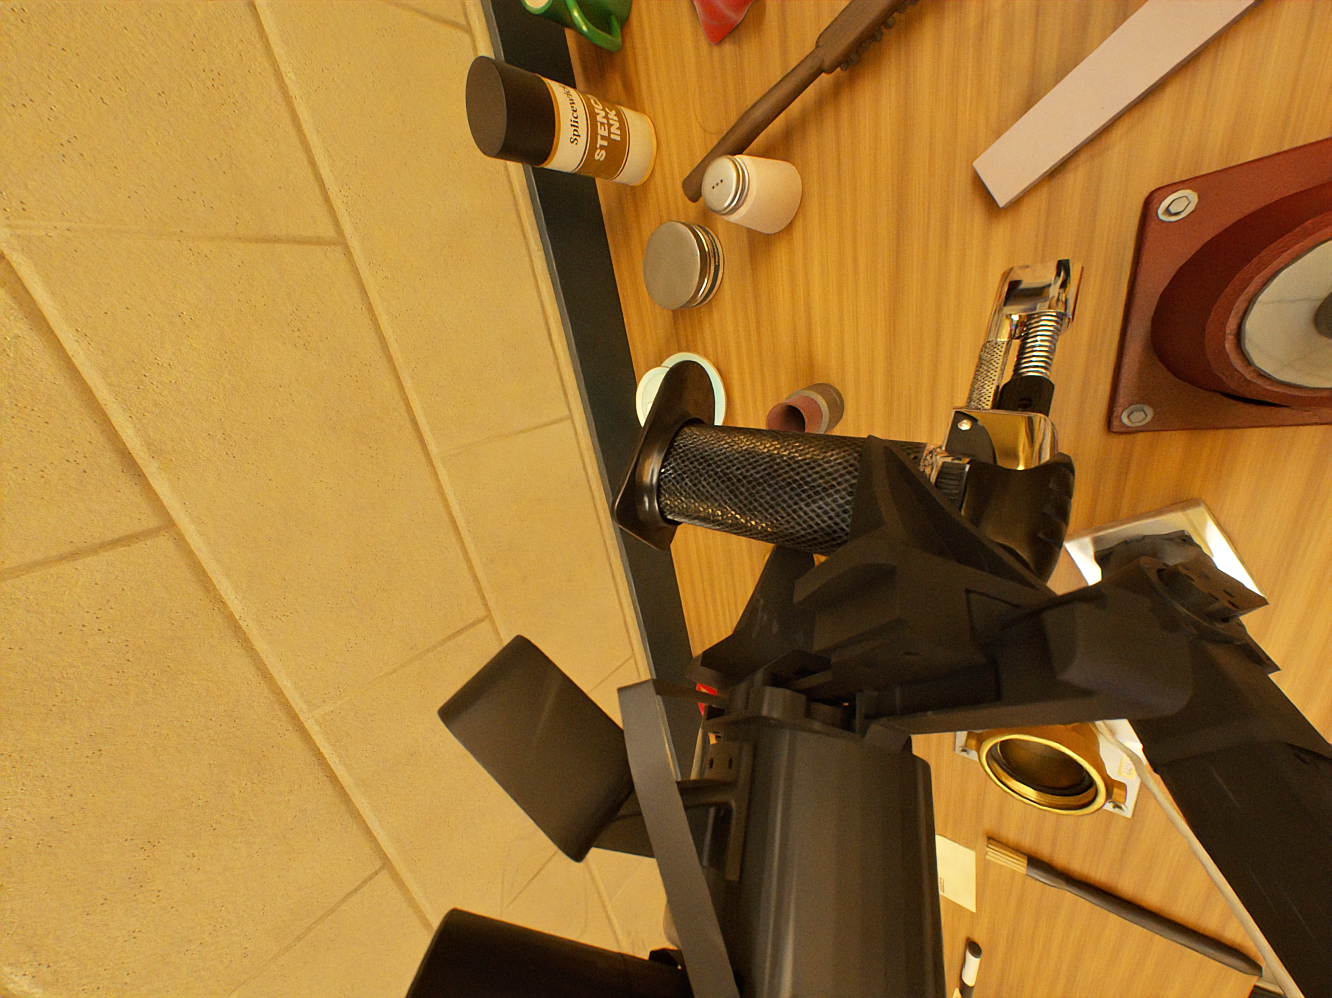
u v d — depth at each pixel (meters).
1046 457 0.137
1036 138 0.295
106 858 0.327
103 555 0.312
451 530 0.492
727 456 0.185
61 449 0.294
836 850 0.092
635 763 0.090
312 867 0.425
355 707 0.439
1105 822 0.456
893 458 0.144
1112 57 0.264
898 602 0.076
